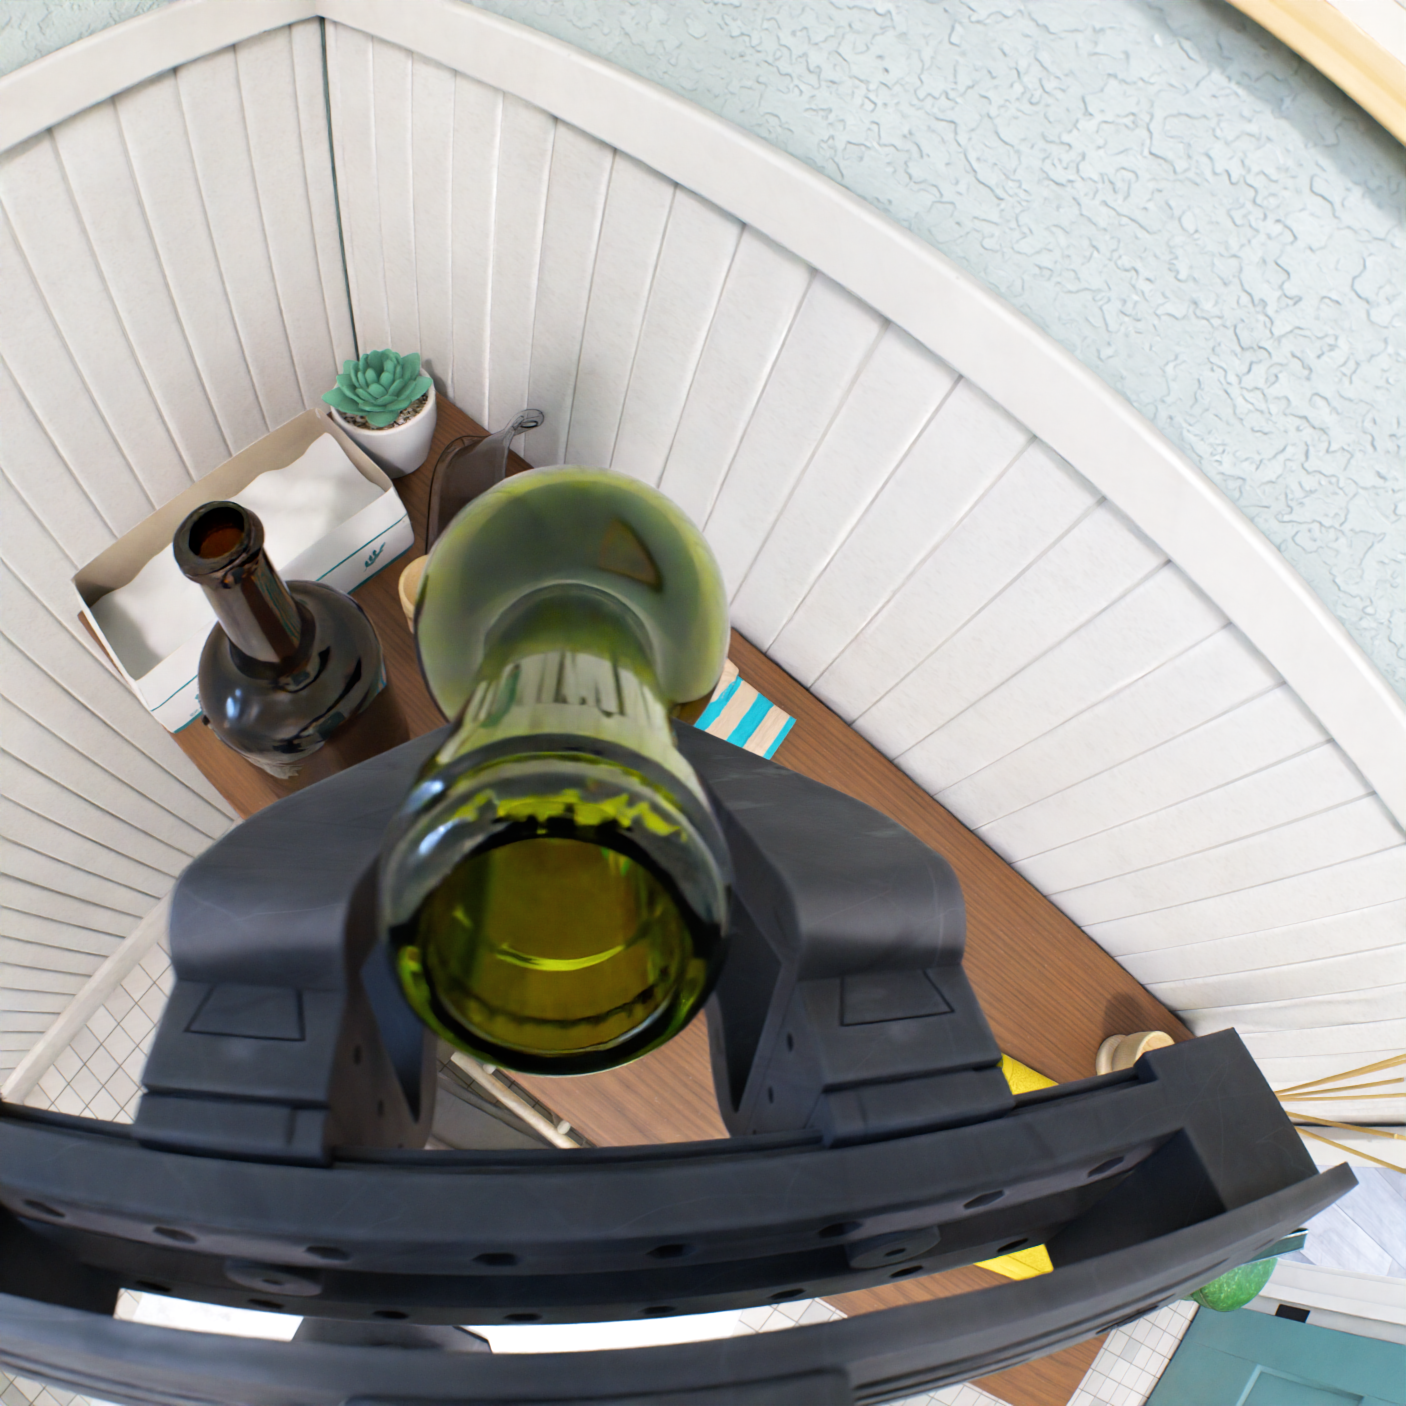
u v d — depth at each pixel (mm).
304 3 328
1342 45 120
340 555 483
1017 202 252
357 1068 68
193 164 376
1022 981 548
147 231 386
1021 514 369
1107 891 542
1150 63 178
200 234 425
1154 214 220
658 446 512
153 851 940
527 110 349
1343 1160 529
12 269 314
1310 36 125
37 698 577
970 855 575
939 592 448
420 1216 52
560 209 397
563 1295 67
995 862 578
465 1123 939
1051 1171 61
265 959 65
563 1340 516
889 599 484
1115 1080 71
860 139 270
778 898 79
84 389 431
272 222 473
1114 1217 71
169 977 1073
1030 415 311
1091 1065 537
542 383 537
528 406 571
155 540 456
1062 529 359
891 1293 442
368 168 458
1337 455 234
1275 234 194
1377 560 247
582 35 293
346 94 406
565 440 578
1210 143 186
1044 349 284
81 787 714
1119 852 502
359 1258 52
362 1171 56
